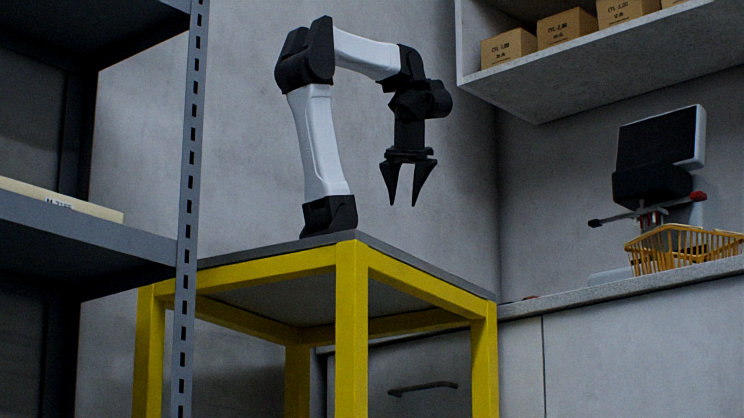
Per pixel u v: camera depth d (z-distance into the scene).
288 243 1.942
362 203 2.734
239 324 2.246
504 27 3.047
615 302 2.112
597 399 2.090
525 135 3.116
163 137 2.347
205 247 2.369
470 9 2.952
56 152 2.155
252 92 2.551
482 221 3.052
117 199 2.235
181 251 1.882
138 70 2.334
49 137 2.150
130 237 1.818
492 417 2.144
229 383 2.343
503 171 3.134
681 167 2.471
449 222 2.953
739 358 1.939
